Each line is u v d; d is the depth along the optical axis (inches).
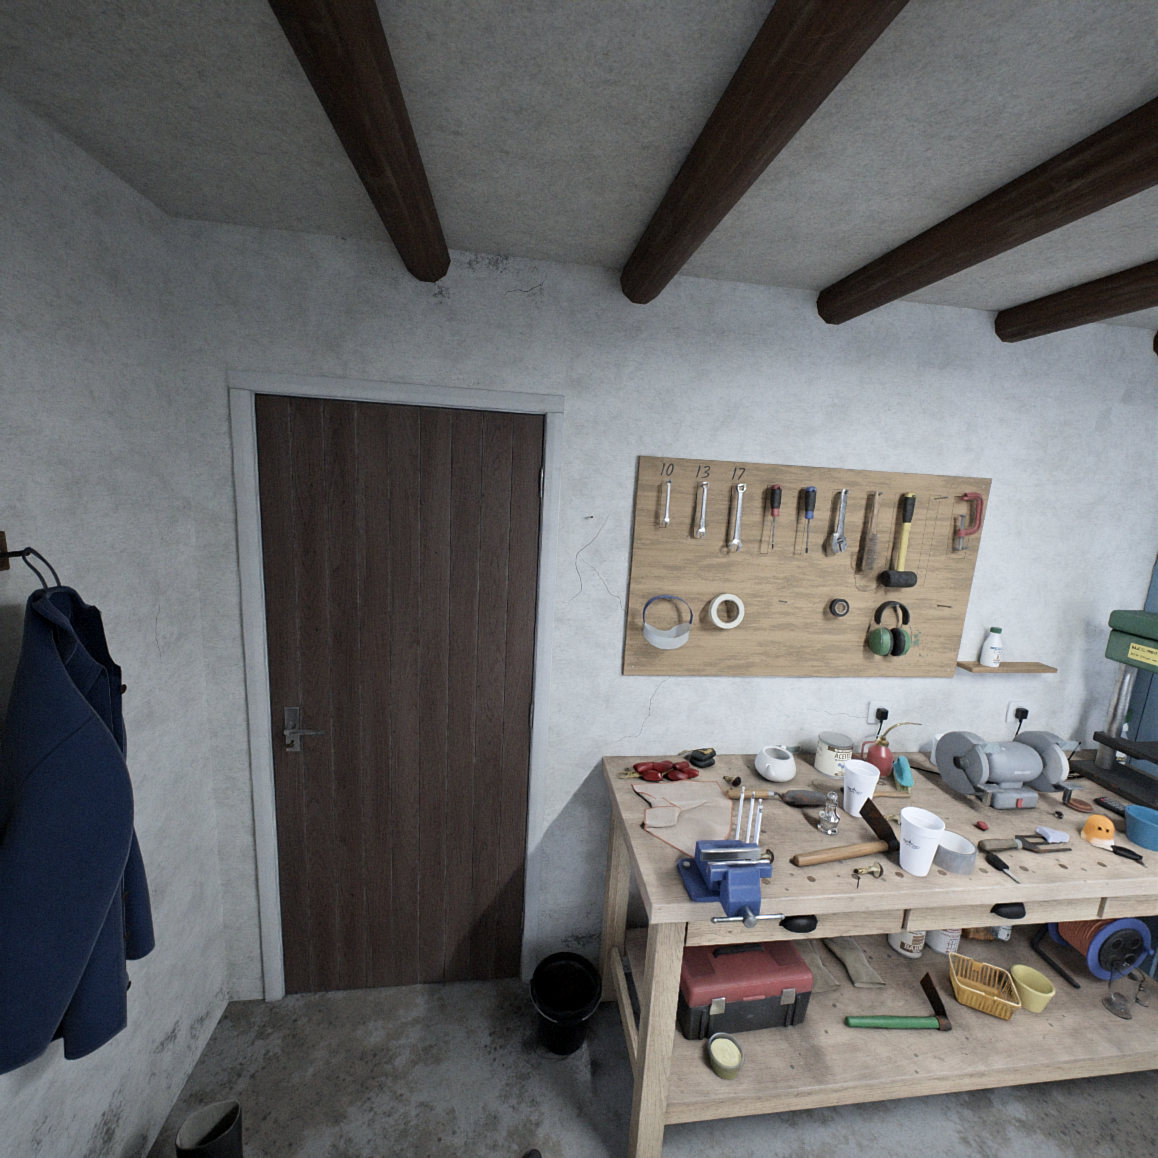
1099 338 71.06
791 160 39.65
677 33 29.05
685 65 31.24
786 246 53.68
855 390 68.04
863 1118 63.23
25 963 35.50
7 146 37.23
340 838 70.44
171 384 56.10
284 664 65.27
